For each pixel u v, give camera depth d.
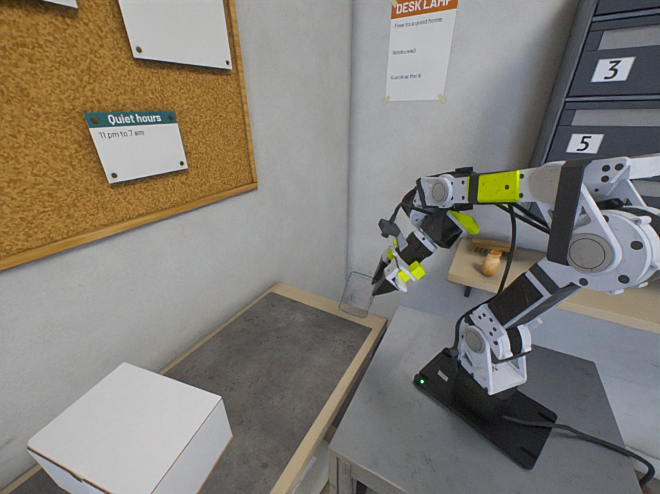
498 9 0.821
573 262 0.303
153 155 0.515
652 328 0.682
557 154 0.656
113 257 0.517
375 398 0.535
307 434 0.516
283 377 0.625
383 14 0.969
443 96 0.975
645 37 0.530
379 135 1.139
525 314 0.384
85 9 0.406
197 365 0.659
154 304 0.606
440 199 0.487
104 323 0.529
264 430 0.523
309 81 0.888
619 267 0.274
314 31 0.856
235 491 0.440
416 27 0.936
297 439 0.507
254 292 0.886
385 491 0.435
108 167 0.460
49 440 0.406
